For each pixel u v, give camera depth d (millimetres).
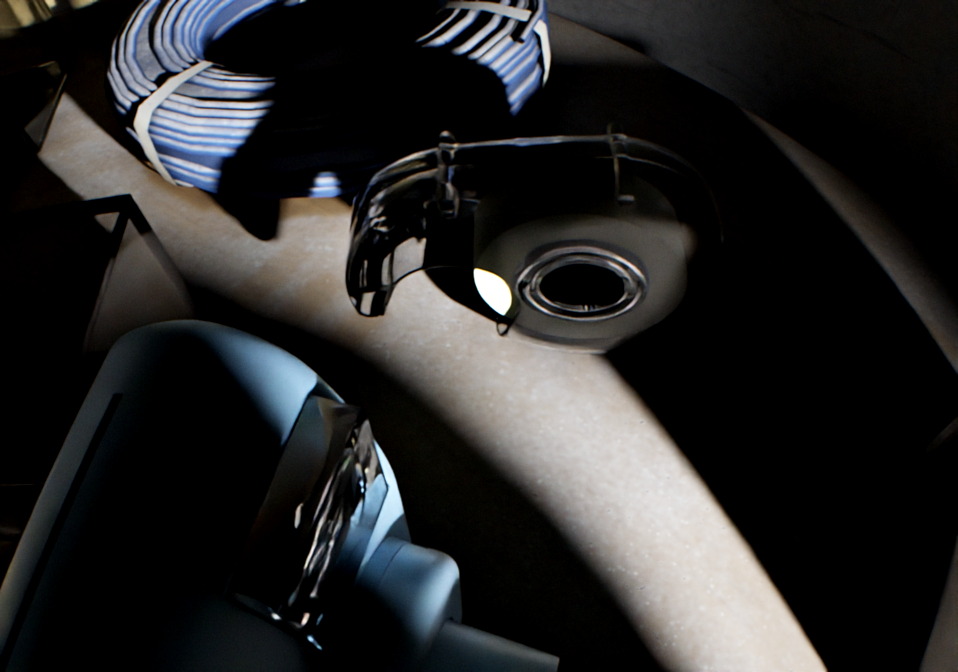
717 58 227
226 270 245
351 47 257
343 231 240
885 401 199
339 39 259
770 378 207
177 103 210
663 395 212
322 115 201
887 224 206
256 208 248
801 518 200
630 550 207
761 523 202
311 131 204
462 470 219
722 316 213
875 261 206
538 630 209
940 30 135
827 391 203
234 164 224
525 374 221
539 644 208
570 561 210
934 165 188
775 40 197
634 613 205
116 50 227
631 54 235
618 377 216
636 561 207
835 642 193
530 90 220
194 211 253
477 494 217
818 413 203
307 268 240
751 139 221
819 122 217
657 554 206
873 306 204
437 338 227
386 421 226
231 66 266
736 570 201
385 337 230
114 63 225
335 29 261
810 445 202
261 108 205
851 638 192
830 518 198
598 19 252
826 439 201
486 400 221
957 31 130
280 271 241
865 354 202
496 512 216
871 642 191
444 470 220
